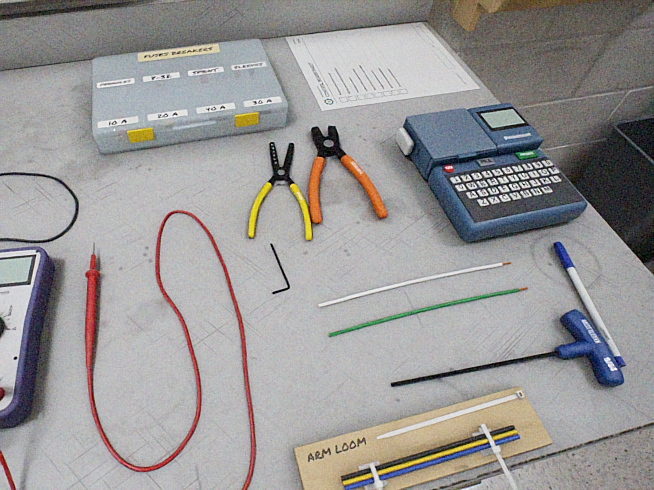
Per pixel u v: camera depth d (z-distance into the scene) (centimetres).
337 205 60.3
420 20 90.5
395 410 44.1
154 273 53.3
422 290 52.5
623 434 44.0
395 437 41.5
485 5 82.3
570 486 117.0
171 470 40.5
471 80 78.5
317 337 48.7
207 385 45.3
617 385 45.0
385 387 45.5
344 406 44.3
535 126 130.5
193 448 41.7
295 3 81.5
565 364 47.3
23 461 40.7
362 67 80.2
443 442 41.3
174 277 53.0
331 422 43.3
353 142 68.1
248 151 66.4
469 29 88.6
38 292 47.9
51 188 61.3
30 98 73.3
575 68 115.8
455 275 53.9
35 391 44.6
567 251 56.3
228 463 40.9
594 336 47.2
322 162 63.6
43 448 41.4
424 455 39.9
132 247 55.5
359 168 62.7
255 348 47.8
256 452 41.6
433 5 91.6
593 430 43.2
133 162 64.6
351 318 50.2
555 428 43.3
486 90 76.9
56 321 49.2
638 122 132.2
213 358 47.1
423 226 58.4
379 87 76.6
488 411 43.1
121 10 75.0
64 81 76.3
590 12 102.7
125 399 44.3
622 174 130.3
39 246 55.3
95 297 50.2
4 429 42.3
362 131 69.7
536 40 105.6
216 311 50.4
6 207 59.1
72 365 46.3
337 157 65.5
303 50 83.2
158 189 61.5
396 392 45.2
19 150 65.7
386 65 80.8
